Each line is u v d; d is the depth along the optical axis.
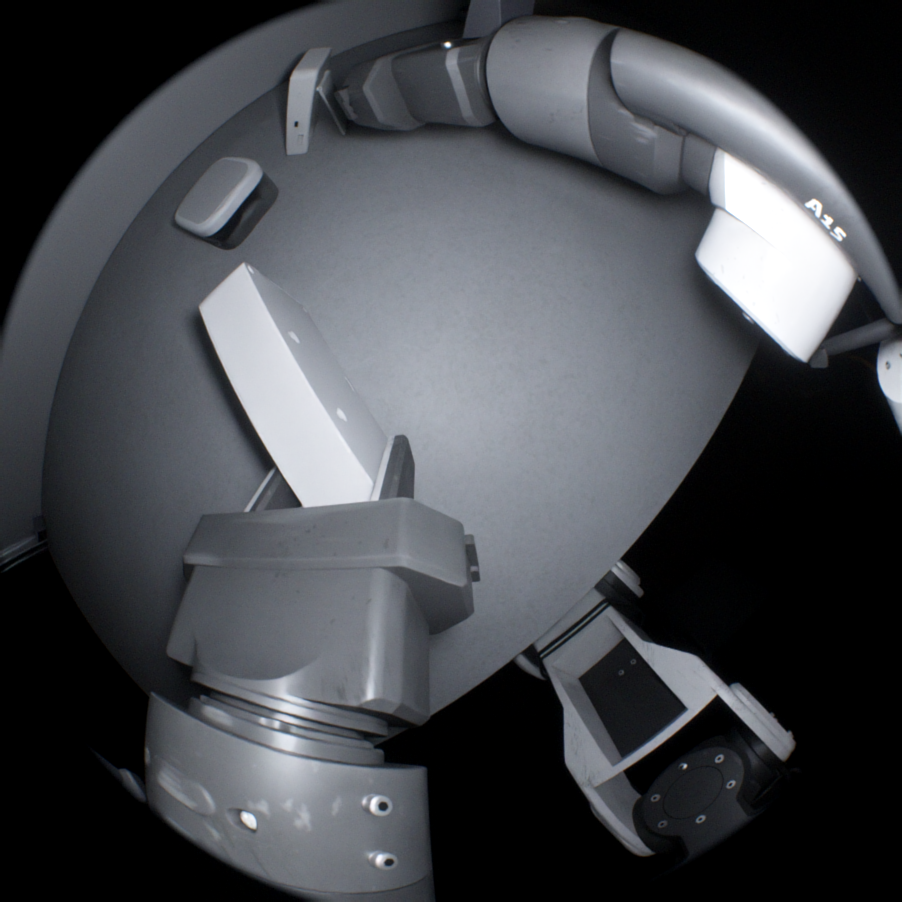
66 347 0.190
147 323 0.214
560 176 0.225
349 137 0.205
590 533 0.267
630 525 0.269
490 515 0.259
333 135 0.203
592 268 0.239
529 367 0.247
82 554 0.234
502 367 0.245
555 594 0.272
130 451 0.229
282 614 0.076
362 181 0.216
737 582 0.902
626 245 0.237
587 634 0.311
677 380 0.256
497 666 0.280
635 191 0.229
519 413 0.250
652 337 0.249
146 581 0.247
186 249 0.207
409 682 0.073
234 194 0.159
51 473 0.212
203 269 0.214
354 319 0.234
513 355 0.245
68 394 0.205
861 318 0.242
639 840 0.079
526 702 1.170
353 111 0.093
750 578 0.863
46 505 0.214
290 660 0.064
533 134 0.085
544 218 0.231
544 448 0.255
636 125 0.050
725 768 0.087
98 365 0.210
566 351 0.247
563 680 0.293
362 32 0.130
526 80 0.054
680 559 1.126
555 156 0.221
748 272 0.063
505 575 0.266
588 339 0.246
